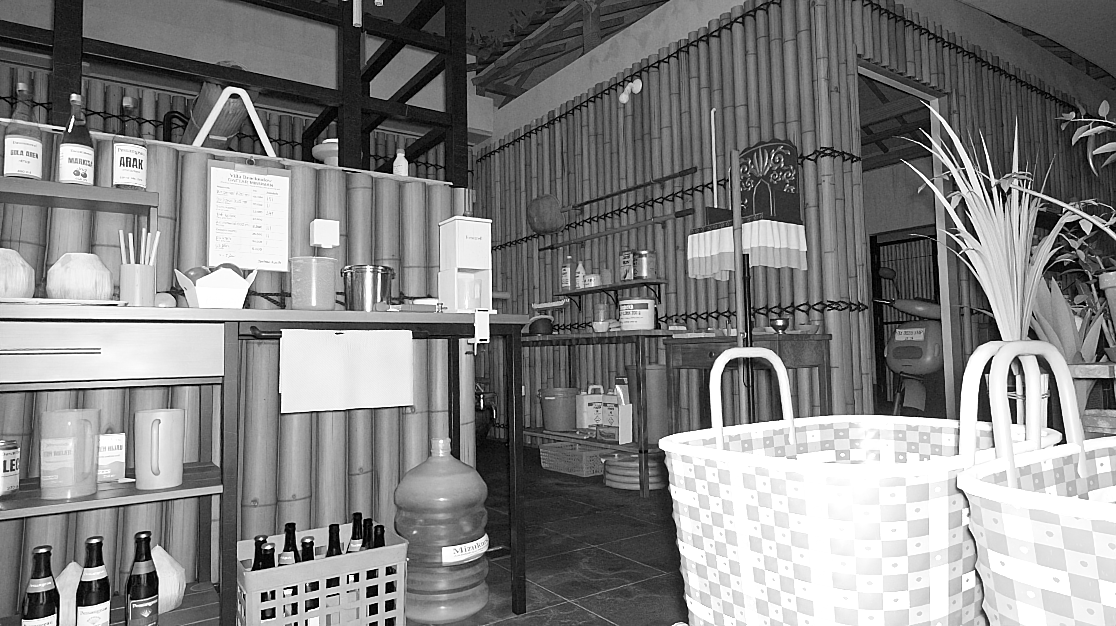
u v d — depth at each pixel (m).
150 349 1.376
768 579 0.627
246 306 1.961
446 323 1.793
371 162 5.444
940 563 0.584
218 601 1.635
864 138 8.096
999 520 0.470
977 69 4.072
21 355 1.256
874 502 0.560
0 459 1.340
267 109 5.028
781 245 3.052
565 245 4.724
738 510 0.650
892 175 7.765
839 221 3.121
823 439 0.962
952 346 3.839
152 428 1.385
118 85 4.498
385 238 2.203
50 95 4.269
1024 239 1.212
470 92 6.065
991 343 0.627
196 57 4.502
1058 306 1.260
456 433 2.231
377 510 2.150
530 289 5.208
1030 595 0.453
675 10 3.968
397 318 1.693
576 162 4.721
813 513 0.584
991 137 4.102
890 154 6.736
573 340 3.861
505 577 2.185
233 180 1.926
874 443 0.961
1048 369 1.324
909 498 0.564
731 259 3.140
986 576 0.496
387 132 5.574
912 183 7.572
